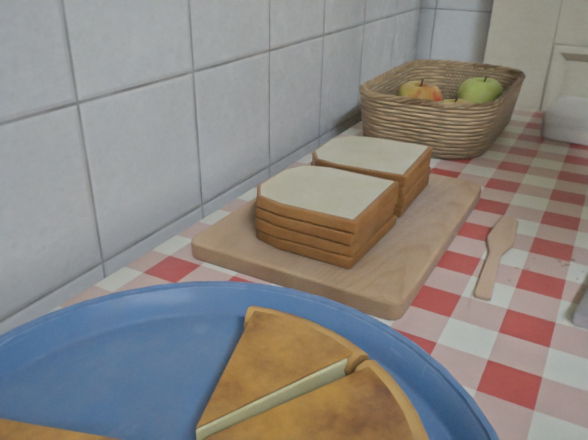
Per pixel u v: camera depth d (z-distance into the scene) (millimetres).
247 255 481
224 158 662
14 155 421
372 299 427
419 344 405
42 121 435
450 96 976
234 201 625
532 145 809
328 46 833
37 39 415
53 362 381
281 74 733
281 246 487
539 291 469
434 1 1146
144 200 557
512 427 336
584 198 641
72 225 485
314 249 471
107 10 465
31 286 462
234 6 613
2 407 343
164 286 428
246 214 554
